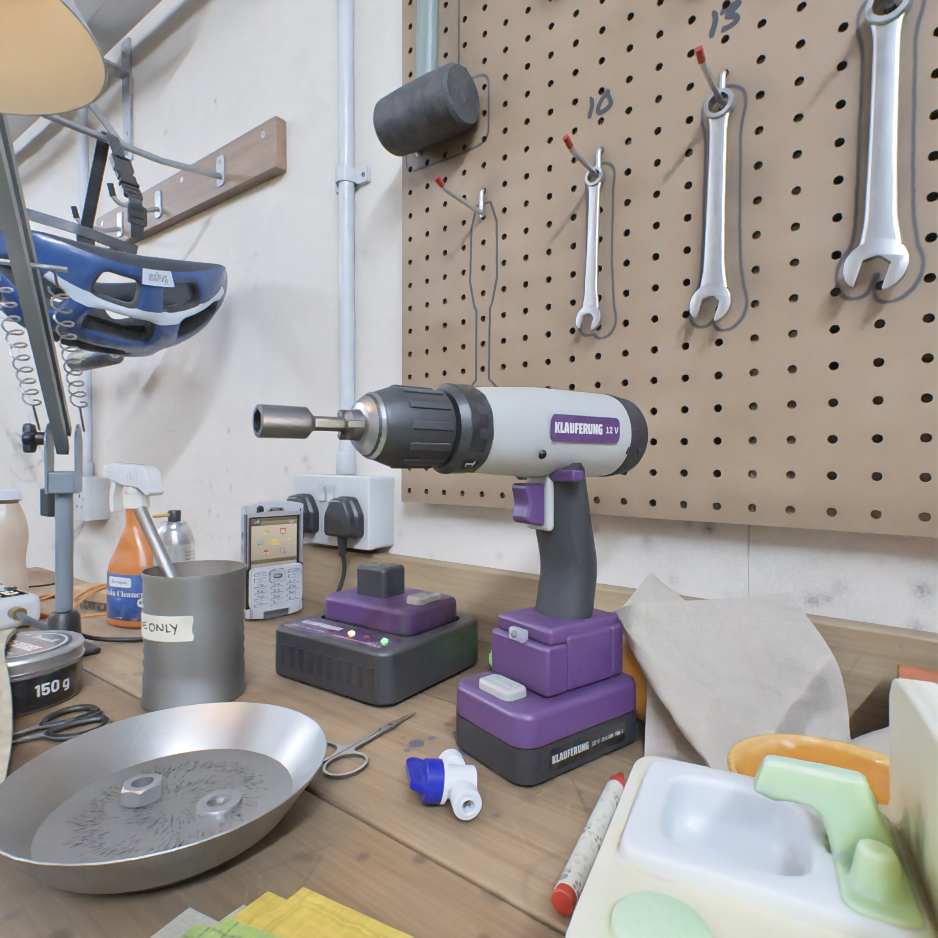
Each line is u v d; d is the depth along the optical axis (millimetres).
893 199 382
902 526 394
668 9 486
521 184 573
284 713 359
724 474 461
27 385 1497
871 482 404
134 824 282
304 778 306
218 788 312
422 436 302
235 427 930
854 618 433
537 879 263
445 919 241
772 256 440
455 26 621
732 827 158
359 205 751
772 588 465
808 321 426
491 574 598
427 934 233
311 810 313
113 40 1088
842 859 130
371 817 307
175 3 1024
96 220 1235
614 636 386
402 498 674
